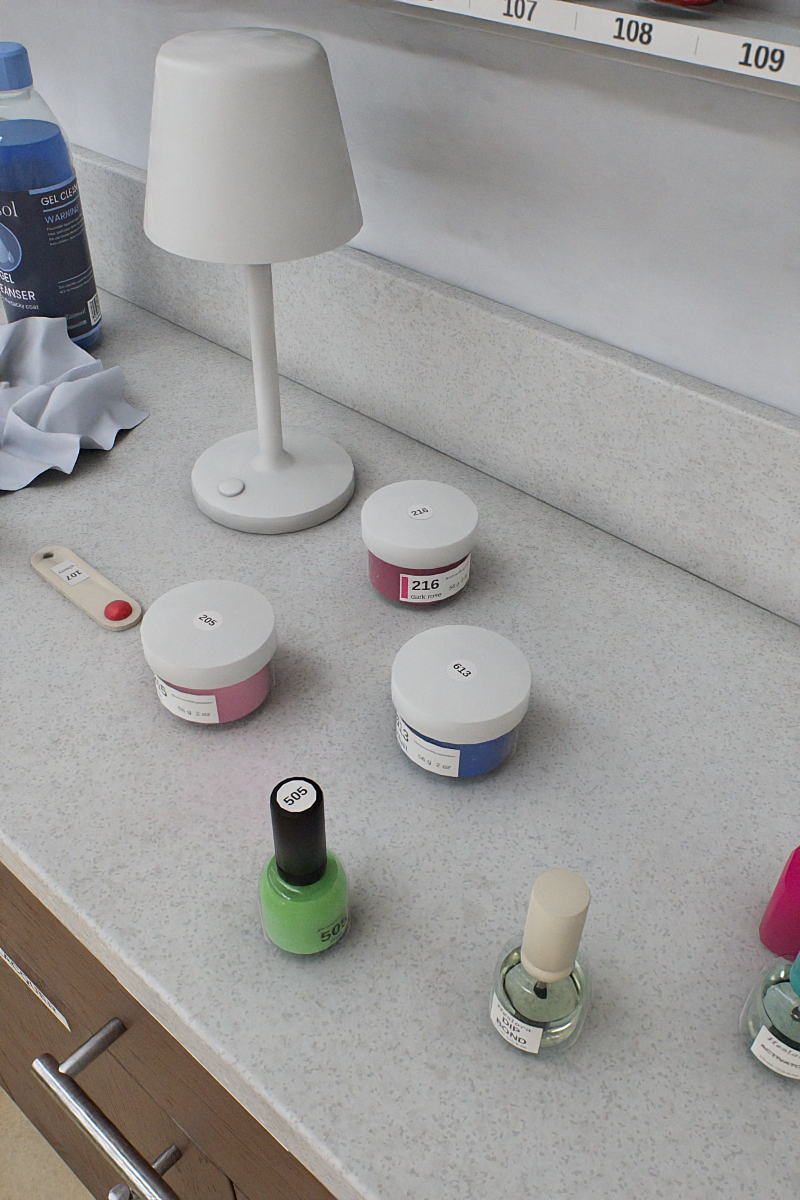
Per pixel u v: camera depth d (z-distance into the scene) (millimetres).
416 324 585
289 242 454
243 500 561
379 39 528
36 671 479
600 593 529
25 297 670
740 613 519
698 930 383
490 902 391
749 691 478
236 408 660
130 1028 458
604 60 454
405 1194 313
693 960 374
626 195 479
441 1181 316
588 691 476
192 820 417
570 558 550
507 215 529
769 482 482
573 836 414
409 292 576
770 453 475
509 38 479
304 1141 328
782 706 471
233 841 409
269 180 440
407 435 637
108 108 704
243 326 693
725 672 487
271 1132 351
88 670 480
